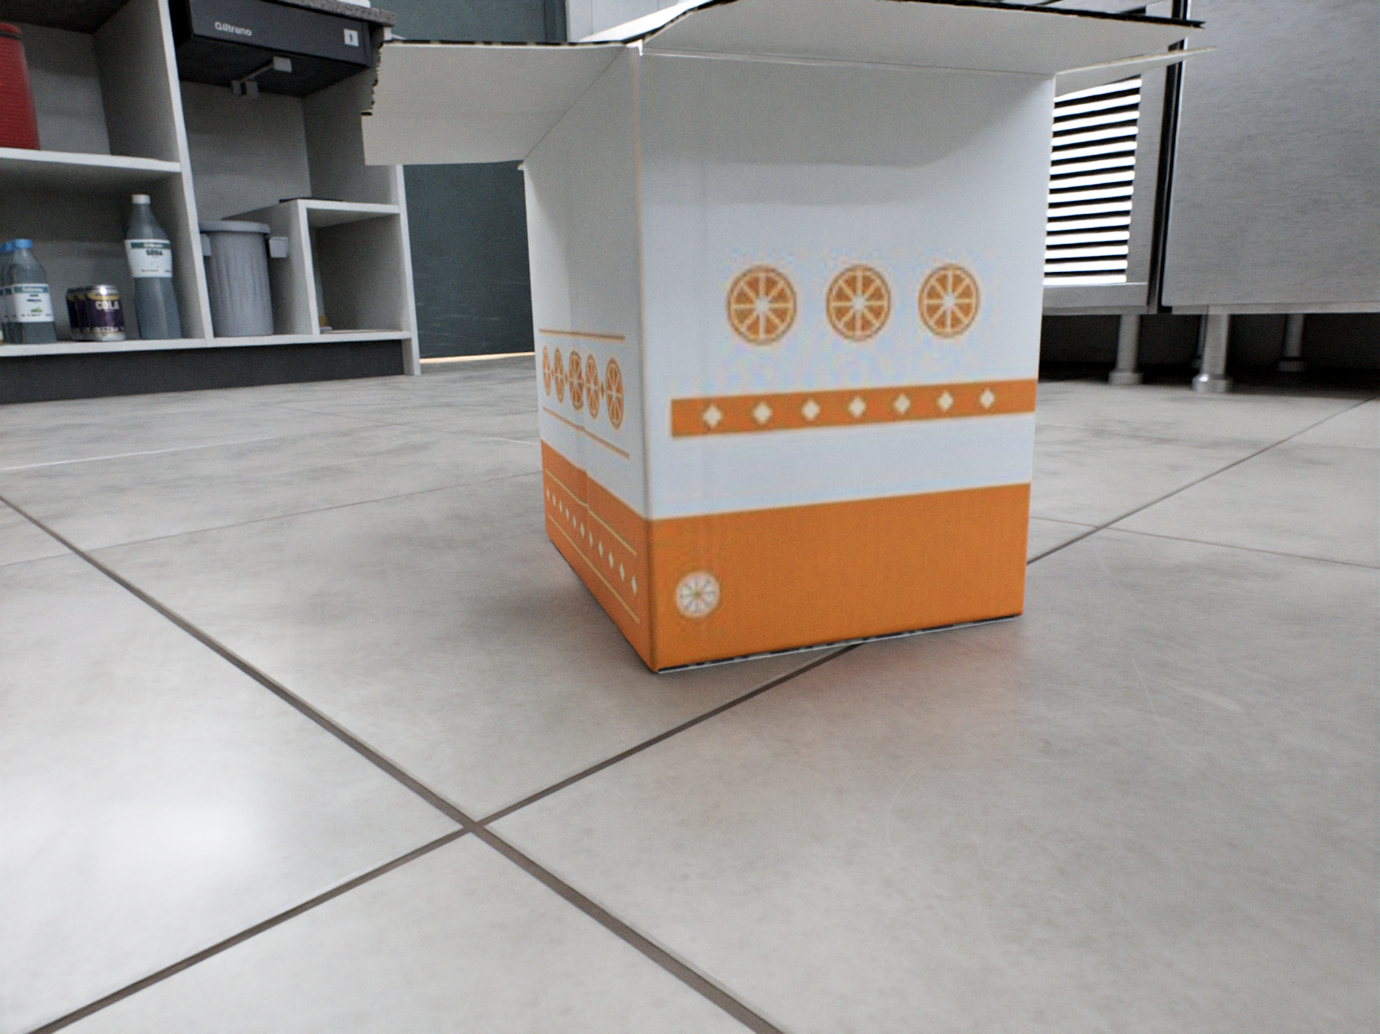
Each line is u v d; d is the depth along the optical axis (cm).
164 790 31.5
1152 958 22.4
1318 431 106.9
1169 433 108.4
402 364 248.4
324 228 268.0
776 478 39.9
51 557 63.9
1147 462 89.6
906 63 37.8
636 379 37.9
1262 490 75.4
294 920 24.5
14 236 221.6
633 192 35.8
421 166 305.2
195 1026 20.9
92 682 41.2
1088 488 78.0
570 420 52.4
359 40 221.4
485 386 202.8
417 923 24.3
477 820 29.4
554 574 56.3
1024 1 163.9
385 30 226.6
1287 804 29.0
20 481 94.6
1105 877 25.5
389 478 91.0
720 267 37.2
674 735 34.7
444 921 24.4
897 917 24.1
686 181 36.1
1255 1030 20.1
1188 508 69.7
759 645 41.4
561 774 32.0
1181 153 141.9
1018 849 26.9
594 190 41.9
